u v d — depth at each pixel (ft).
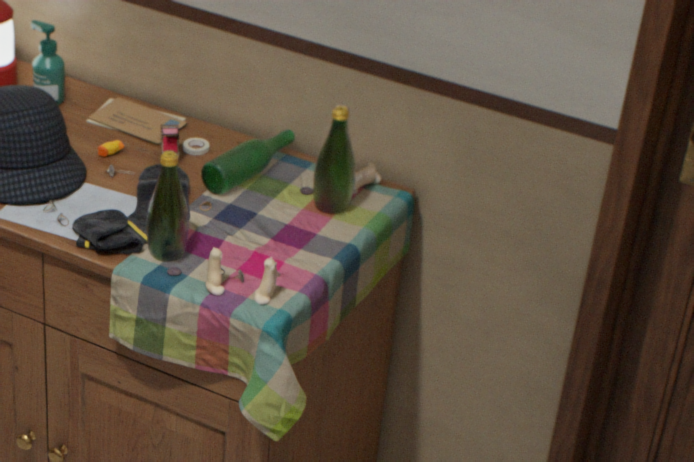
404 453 11.479
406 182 10.330
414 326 10.869
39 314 10.270
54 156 10.143
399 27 9.806
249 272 9.620
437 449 11.300
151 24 10.776
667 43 8.998
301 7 10.098
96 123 10.844
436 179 10.201
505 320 10.458
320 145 10.539
